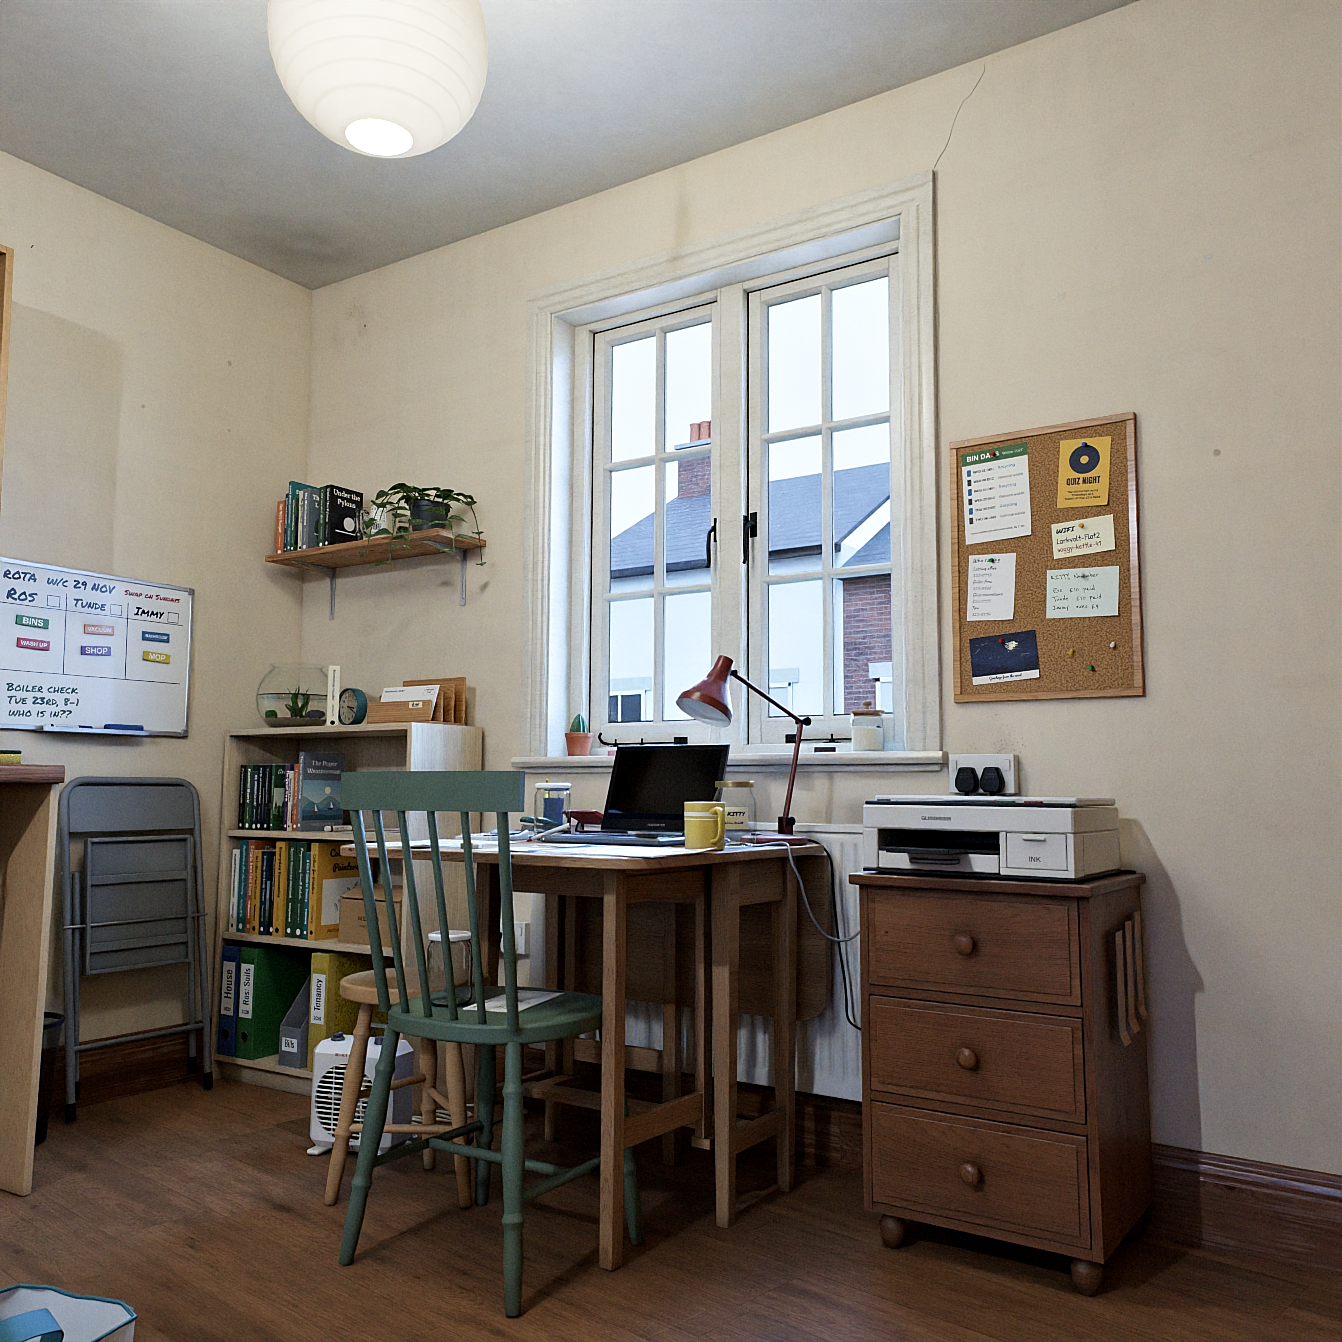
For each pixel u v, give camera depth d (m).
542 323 3.450
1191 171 2.494
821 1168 2.723
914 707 2.715
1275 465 2.356
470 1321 1.939
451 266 3.701
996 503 2.648
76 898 3.209
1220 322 2.436
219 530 3.711
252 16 2.652
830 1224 2.375
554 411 3.426
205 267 3.723
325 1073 2.829
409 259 3.810
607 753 3.330
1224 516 2.398
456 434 3.628
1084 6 2.603
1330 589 2.285
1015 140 2.713
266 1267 2.159
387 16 1.948
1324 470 2.308
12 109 3.030
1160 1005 2.387
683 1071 2.871
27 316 3.251
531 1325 1.925
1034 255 2.664
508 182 3.339
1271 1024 2.278
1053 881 2.133
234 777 3.643
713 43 2.724
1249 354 2.400
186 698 3.571
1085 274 2.597
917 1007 2.231
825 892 2.649
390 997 2.439
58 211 3.342
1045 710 2.561
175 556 3.579
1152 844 2.420
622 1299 2.022
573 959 2.938
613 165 3.245
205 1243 2.274
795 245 3.012
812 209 2.972
